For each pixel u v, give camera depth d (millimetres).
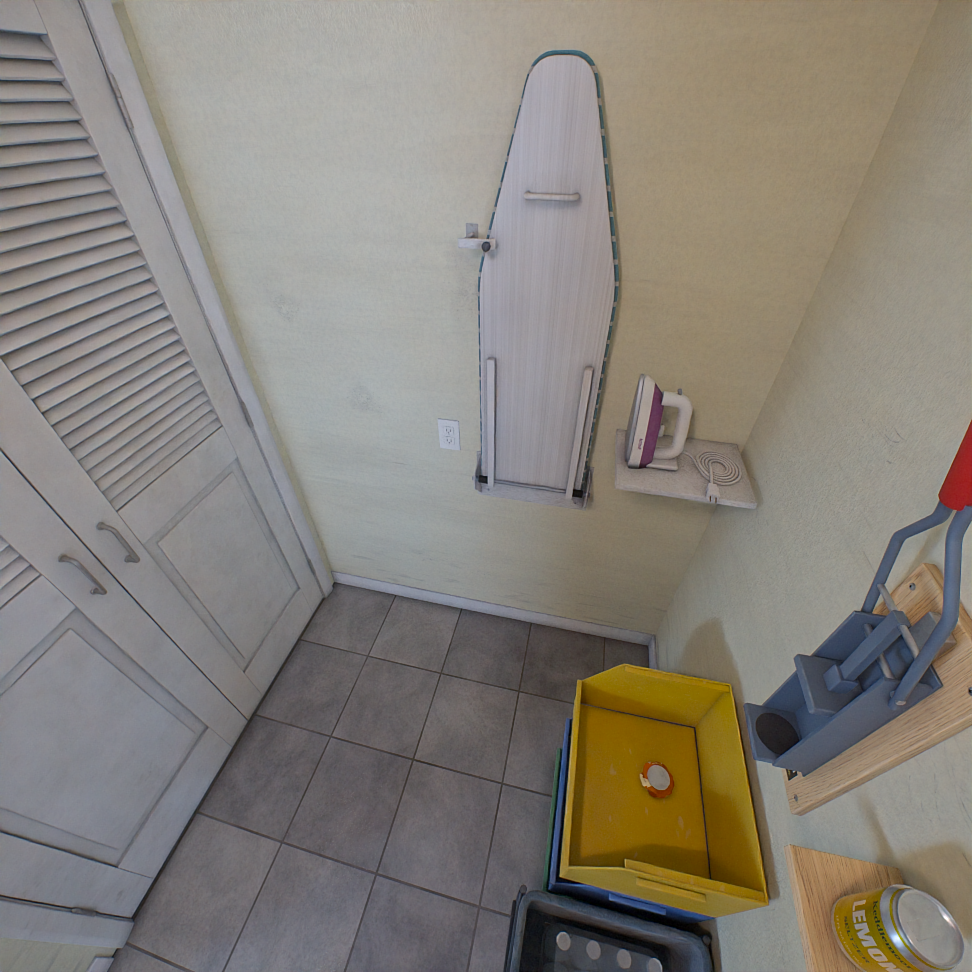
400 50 820
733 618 1093
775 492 972
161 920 1215
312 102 906
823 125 752
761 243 888
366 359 1291
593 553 1604
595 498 1433
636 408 1021
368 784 1492
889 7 644
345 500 1736
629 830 982
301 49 851
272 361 1375
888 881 487
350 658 1844
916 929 374
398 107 880
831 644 597
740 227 879
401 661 1835
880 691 496
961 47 574
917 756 503
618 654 1856
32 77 743
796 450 906
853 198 806
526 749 1577
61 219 841
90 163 869
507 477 1383
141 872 1226
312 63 862
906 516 582
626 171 864
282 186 1030
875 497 649
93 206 883
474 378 1250
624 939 1049
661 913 894
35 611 884
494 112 851
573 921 1074
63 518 915
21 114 742
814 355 886
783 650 839
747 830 804
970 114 550
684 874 736
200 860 1325
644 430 1044
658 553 1529
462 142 895
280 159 992
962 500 360
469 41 790
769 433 1046
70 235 862
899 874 491
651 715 1160
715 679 1143
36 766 922
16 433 810
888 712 519
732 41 712
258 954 1168
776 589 903
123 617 1083
